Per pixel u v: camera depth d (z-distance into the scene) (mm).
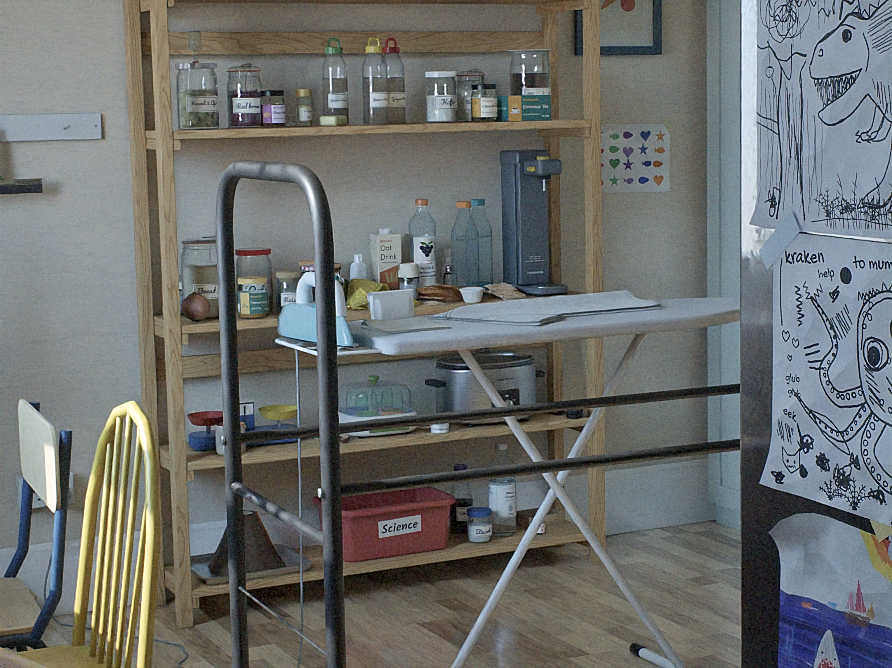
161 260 4606
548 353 5410
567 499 4001
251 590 5053
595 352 5169
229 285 3012
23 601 3357
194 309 4648
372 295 3903
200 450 4820
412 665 4346
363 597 4954
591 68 5066
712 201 5563
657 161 5557
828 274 1374
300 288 3822
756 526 1491
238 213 4973
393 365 5232
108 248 4822
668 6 5518
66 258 4774
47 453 3222
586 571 5175
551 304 4074
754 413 1481
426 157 5209
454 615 4760
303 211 5058
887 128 1303
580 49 5372
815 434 1404
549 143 5307
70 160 4752
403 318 3941
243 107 4750
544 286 5139
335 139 5078
